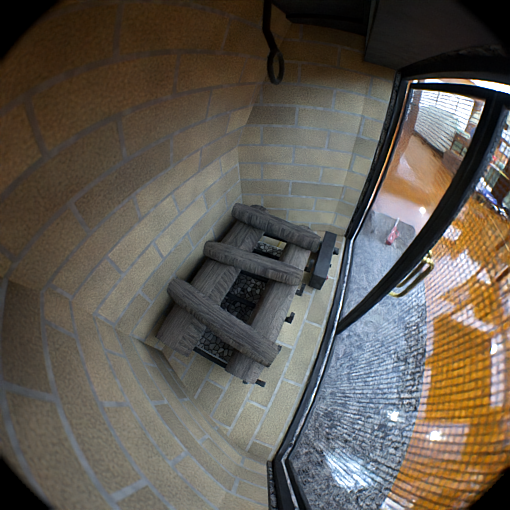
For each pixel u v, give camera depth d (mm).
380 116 400
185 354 401
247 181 672
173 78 178
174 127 259
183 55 155
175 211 425
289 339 556
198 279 483
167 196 380
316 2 128
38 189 102
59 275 180
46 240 139
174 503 76
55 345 128
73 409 91
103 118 134
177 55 148
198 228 539
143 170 260
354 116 436
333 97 403
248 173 645
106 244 266
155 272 424
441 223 167
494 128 57
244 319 564
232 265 488
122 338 334
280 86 398
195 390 456
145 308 419
